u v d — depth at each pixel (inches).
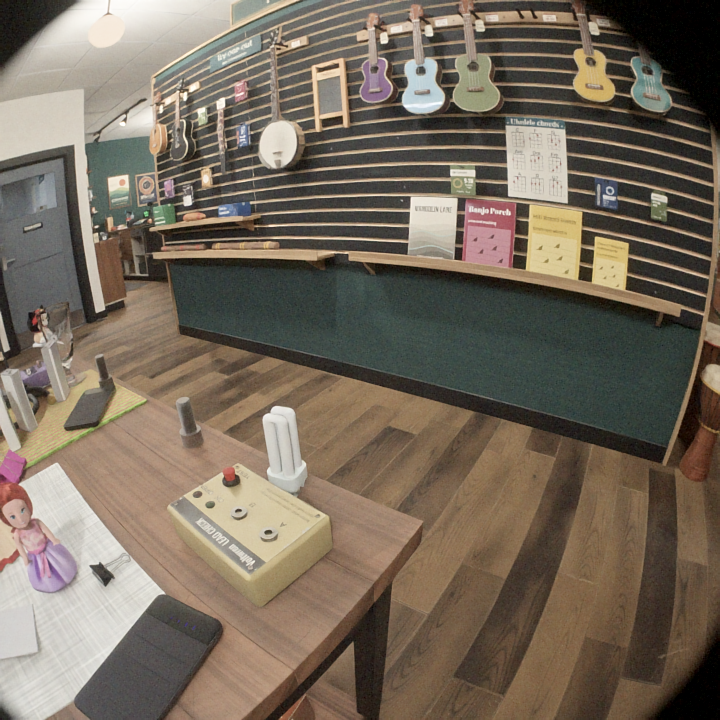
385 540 14.73
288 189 84.82
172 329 141.85
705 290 42.44
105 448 21.03
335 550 14.45
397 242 75.13
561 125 47.18
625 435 60.78
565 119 46.70
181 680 9.04
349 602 12.30
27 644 8.96
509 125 52.48
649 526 45.48
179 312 131.96
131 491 17.69
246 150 86.88
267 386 95.37
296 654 10.54
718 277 137.75
